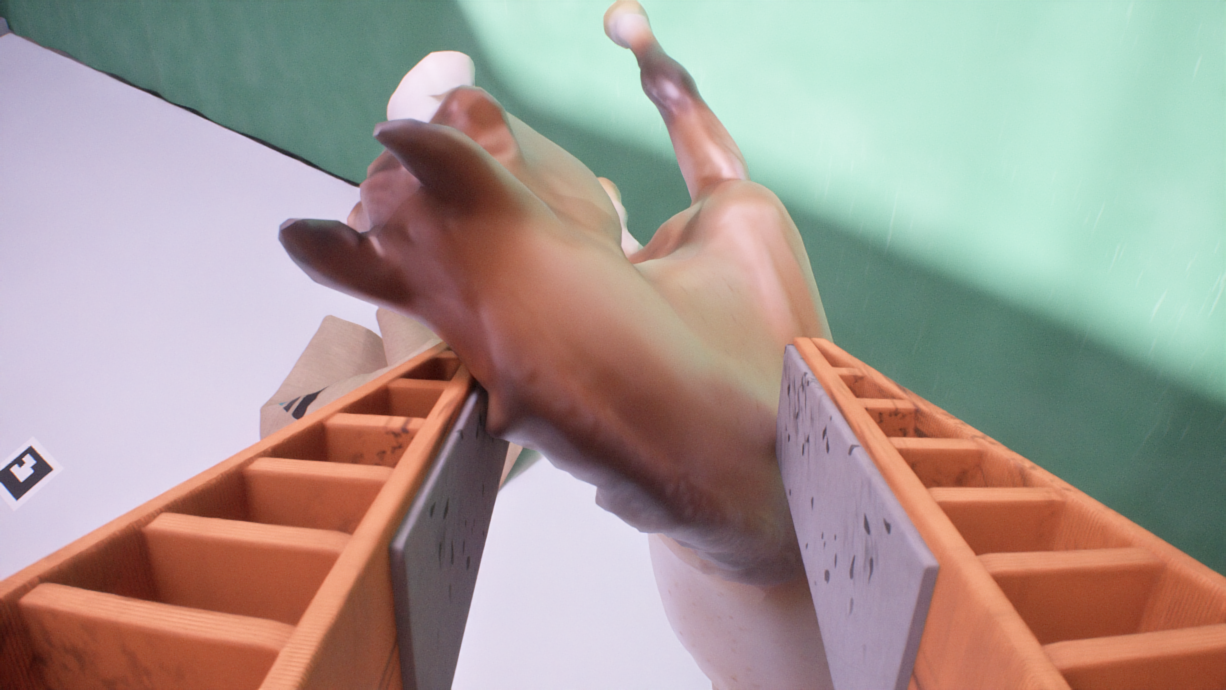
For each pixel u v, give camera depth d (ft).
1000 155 1.575
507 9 2.062
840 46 1.638
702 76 1.869
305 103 2.751
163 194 2.793
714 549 0.358
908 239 1.792
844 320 2.007
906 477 0.218
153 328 2.308
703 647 0.527
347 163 2.796
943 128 1.609
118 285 2.442
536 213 0.270
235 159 2.945
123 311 2.358
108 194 2.801
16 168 2.958
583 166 0.334
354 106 2.616
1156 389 1.597
